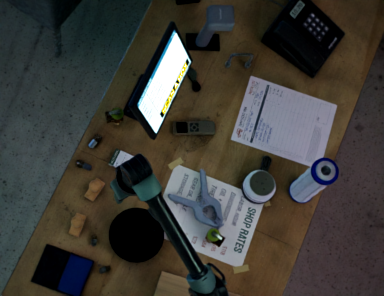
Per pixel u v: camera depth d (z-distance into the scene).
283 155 2.166
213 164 2.131
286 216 2.114
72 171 2.074
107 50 3.216
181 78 2.061
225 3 2.287
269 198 2.073
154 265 2.027
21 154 3.036
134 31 3.258
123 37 3.243
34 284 1.972
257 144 2.165
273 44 2.222
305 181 1.980
